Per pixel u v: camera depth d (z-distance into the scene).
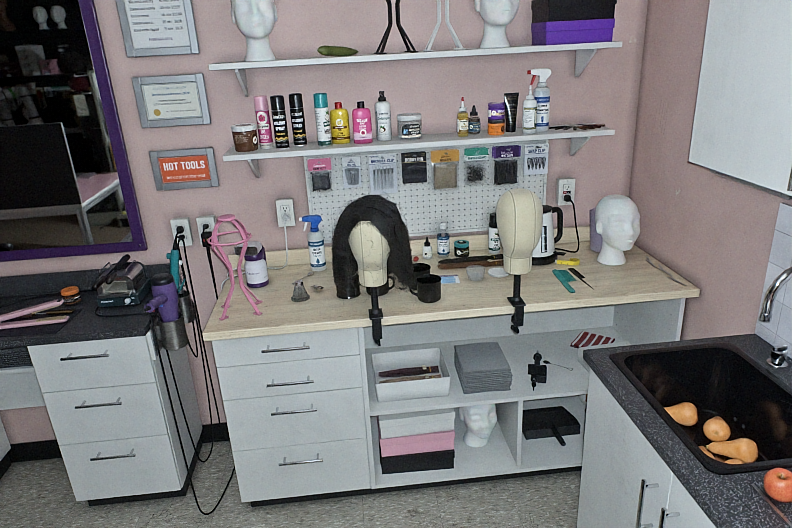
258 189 2.417
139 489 2.388
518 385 2.367
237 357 2.094
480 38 2.290
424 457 2.394
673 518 1.370
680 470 1.284
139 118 2.272
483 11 2.110
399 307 2.082
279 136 2.205
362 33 2.241
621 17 2.313
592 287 2.159
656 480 1.437
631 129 2.481
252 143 2.212
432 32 2.264
